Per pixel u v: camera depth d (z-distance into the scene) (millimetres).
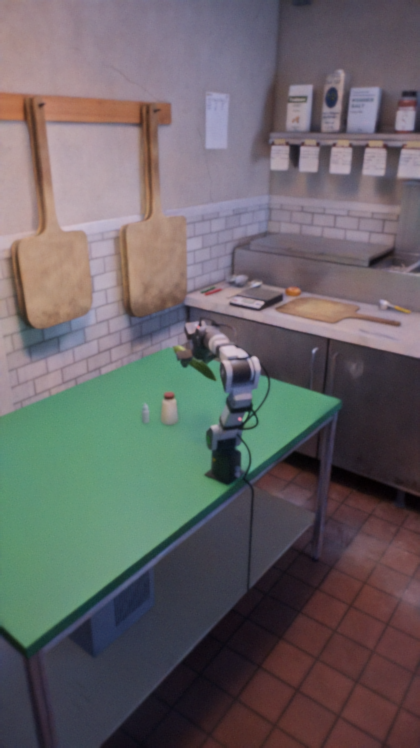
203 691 1872
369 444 2679
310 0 3010
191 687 1885
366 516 2735
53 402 2096
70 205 2306
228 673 1935
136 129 2498
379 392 2559
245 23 2937
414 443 2536
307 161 3044
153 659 1725
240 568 2087
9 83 1959
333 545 2541
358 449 2726
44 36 2023
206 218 3082
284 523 2330
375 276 2879
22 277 2079
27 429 1906
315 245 3152
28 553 1349
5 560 1326
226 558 2136
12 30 1921
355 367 2591
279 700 1845
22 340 2278
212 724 1768
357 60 2988
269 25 3113
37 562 1321
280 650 2023
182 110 2711
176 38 2559
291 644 2048
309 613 2180
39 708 1200
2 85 1940
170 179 2764
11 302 2190
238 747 1703
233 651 2017
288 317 2718
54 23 2043
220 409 2057
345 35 2984
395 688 1889
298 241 3262
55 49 2072
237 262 3364
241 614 2172
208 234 3134
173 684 1895
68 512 1495
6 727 1524
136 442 1834
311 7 3041
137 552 1356
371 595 2268
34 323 2171
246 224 3427
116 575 1285
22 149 2064
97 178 2386
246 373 1400
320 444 2853
